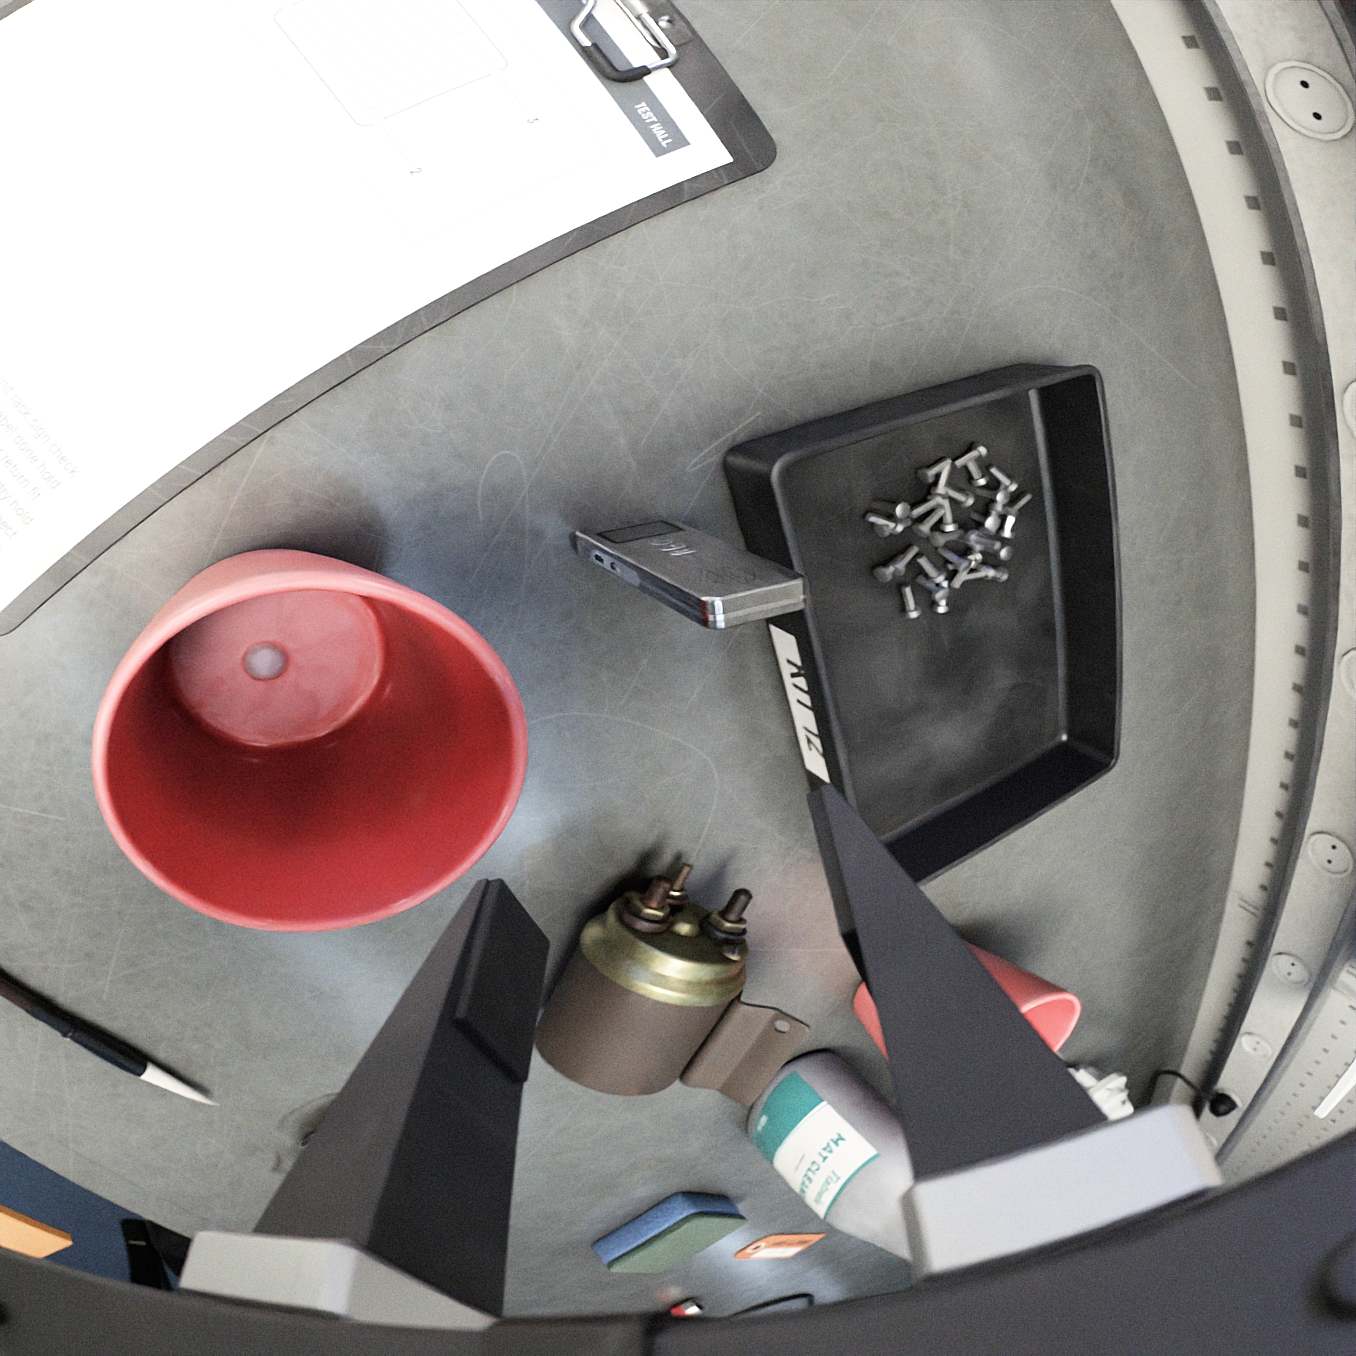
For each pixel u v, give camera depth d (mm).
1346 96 214
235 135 204
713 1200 554
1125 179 356
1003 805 452
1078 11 300
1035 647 442
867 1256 816
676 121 261
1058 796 448
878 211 312
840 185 301
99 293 209
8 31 137
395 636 285
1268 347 416
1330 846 526
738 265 300
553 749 350
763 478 304
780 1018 363
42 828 268
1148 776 559
